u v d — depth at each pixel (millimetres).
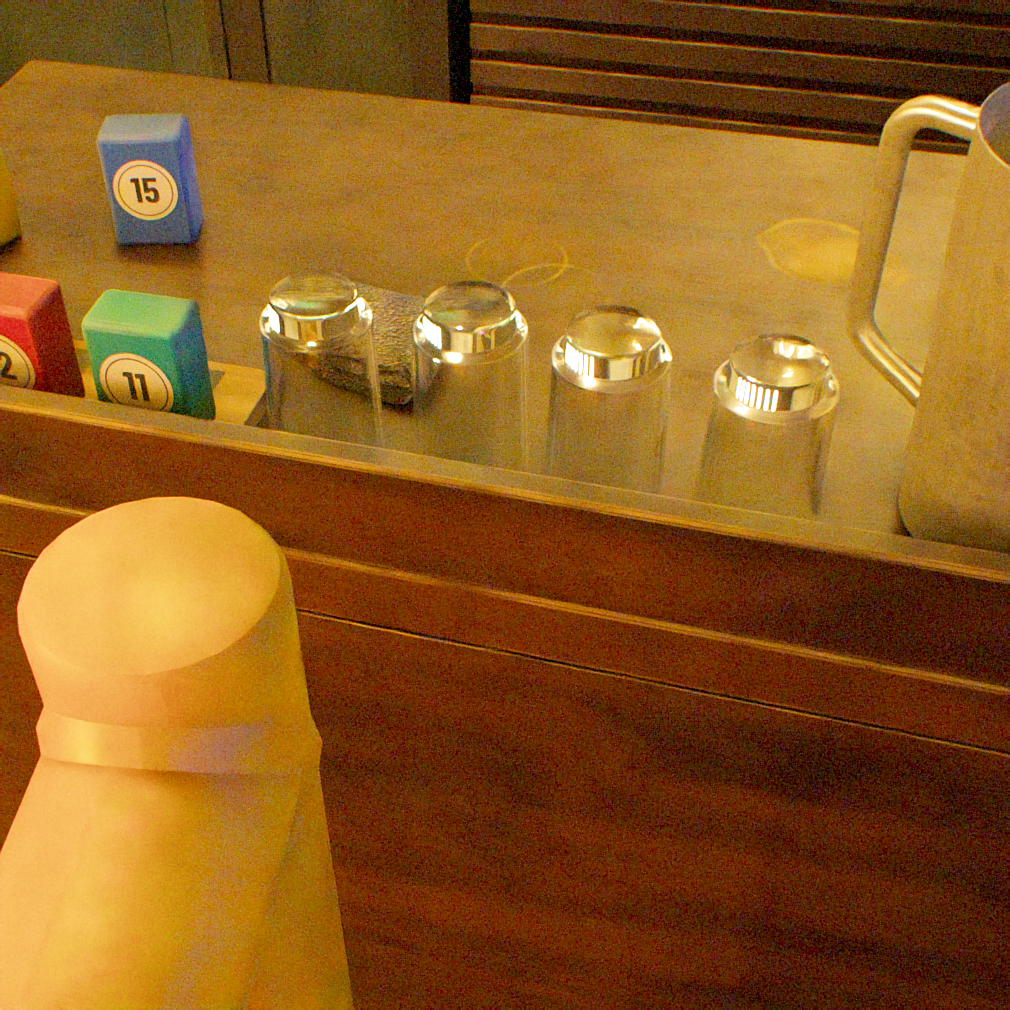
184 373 682
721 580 605
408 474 621
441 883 836
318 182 919
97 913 369
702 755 686
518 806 760
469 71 2131
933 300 793
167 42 2246
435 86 2055
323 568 678
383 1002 960
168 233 868
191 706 398
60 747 412
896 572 573
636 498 601
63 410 664
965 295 566
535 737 716
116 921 368
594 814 744
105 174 843
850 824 687
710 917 775
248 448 640
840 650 611
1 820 951
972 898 696
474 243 858
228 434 645
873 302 666
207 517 430
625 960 831
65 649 396
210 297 832
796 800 687
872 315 672
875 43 1857
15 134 986
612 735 696
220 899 390
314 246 865
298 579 689
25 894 378
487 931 857
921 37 1834
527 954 860
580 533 612
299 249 864
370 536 653
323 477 637
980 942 718
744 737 668
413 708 731
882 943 744
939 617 582
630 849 756
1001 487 598
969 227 553
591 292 816
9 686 835
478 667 693
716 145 925
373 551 659
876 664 612
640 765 705
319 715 760
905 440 711
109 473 679
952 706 613
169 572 414
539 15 1970
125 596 408
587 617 645
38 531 727
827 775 668
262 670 408
